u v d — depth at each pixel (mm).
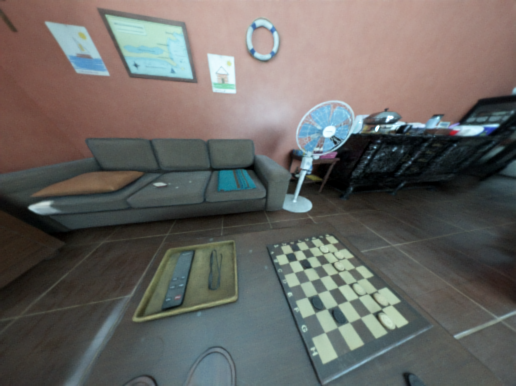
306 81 1215
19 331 489
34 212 755
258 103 1259
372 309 313
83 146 1221
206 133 1347
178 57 961
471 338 496
